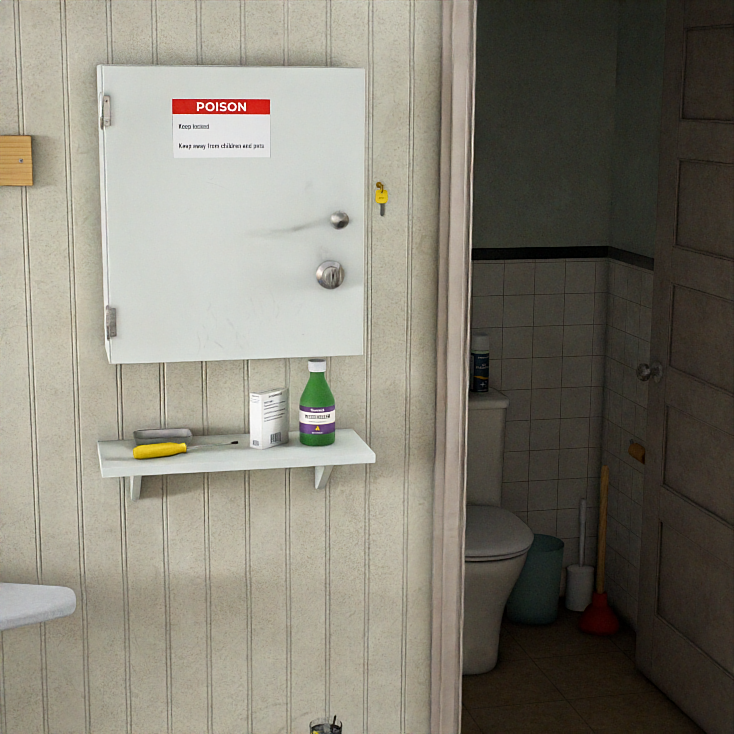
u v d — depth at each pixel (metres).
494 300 4.630
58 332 2.604
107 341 2.508
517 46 4.481
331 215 2.459
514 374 4.697
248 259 2.466
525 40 4.483
